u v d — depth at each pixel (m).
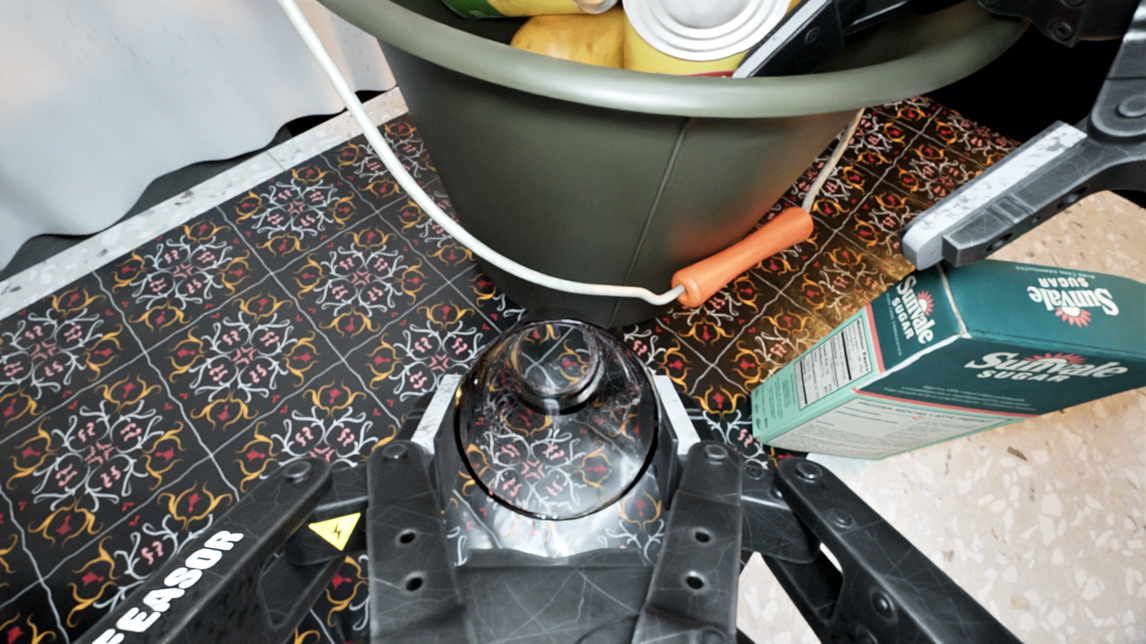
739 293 0.371
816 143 0.187
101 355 0.316
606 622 0.065
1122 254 0.417
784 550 0.096
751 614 0.264
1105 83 0.097
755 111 0.118
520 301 0.338
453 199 0.270
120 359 0.316
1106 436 0.330
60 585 0.251
